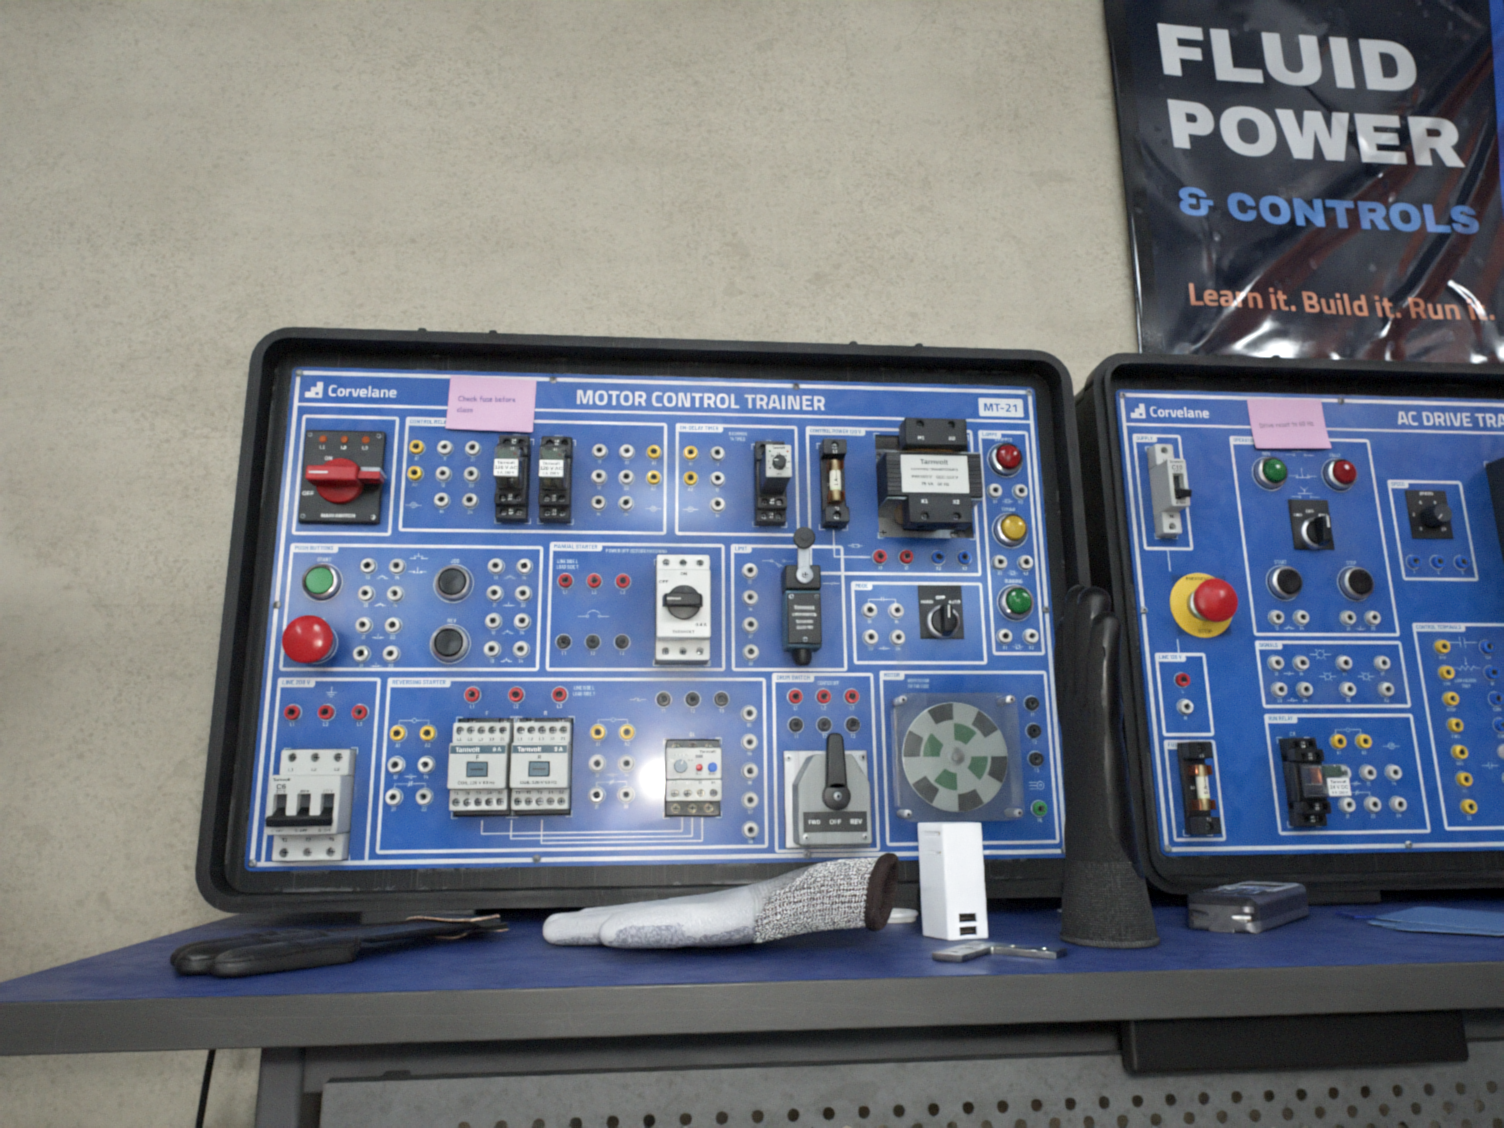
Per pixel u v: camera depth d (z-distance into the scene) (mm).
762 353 929
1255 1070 686
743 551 905
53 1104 1062
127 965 617
